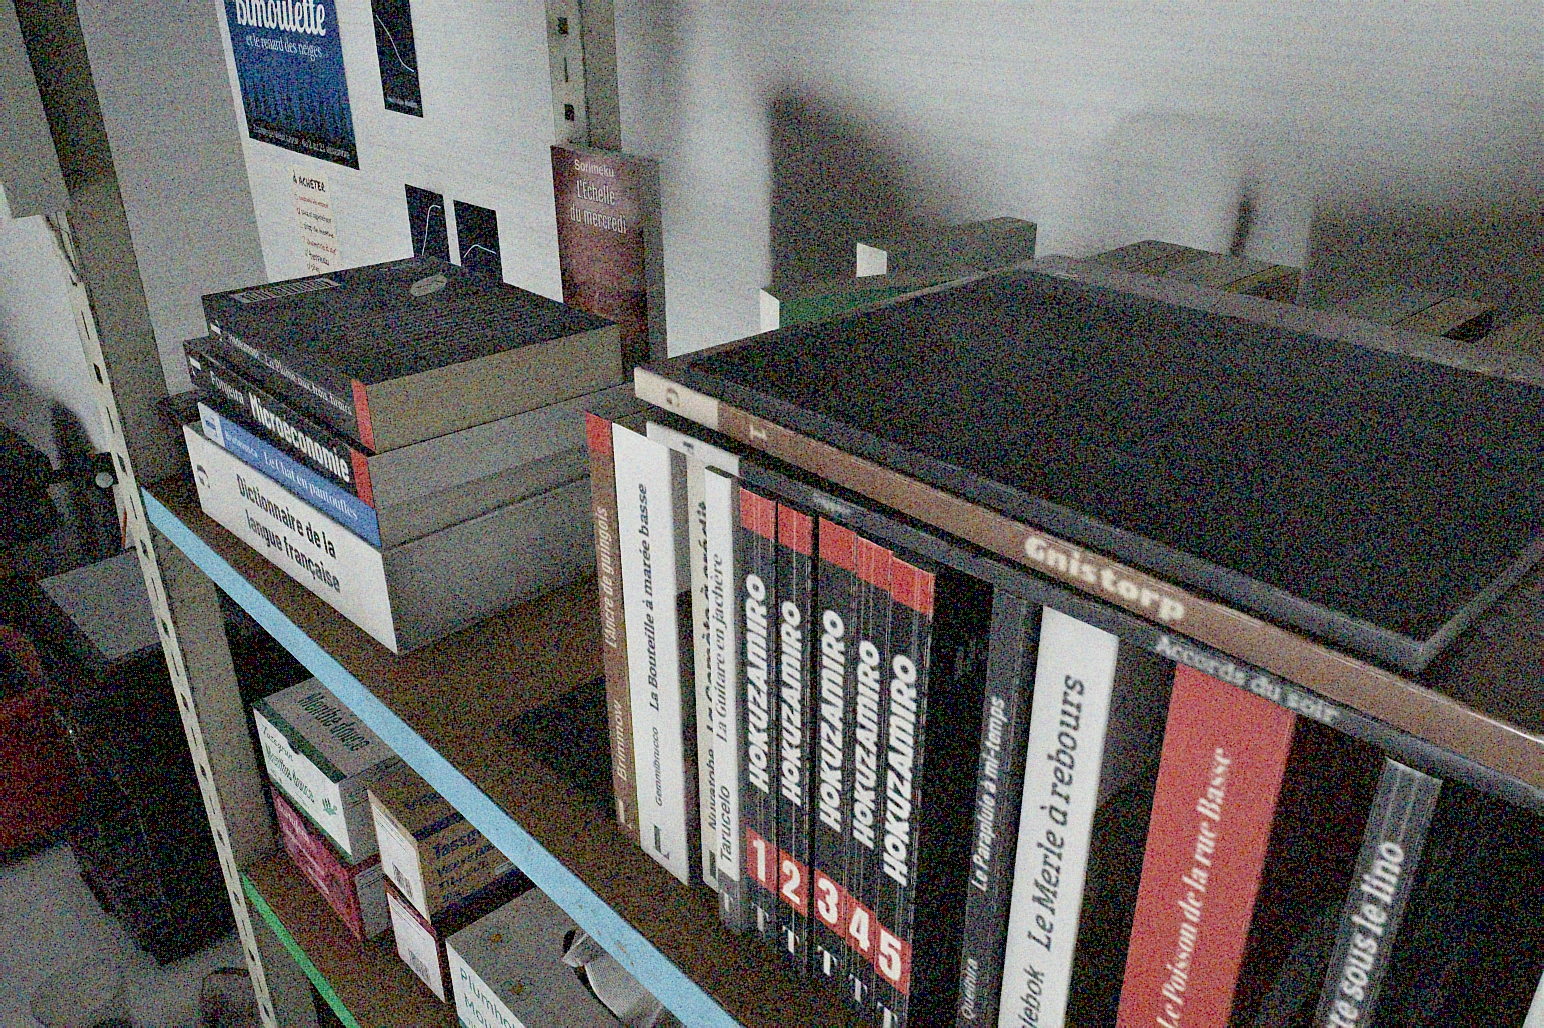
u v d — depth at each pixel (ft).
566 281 3.060
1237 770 0.852
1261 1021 1.006
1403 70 2.273
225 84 6.447
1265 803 0.843
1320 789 0.905
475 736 1.735
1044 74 2.836
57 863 4.466
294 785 2.790
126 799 4.507
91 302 2.354
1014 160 2.969
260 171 6.525
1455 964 1.009
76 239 2.302
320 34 5.498
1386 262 2.401
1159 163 2.691
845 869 1.224
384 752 2.658
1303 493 0.918
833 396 1.113
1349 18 2.315
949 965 1.238
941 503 0.978
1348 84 2.352
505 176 4.716
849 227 3.446
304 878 2.956
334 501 1.930
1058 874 1.016
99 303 2.365
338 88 5.530
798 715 1.188
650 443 1.227
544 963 2.394
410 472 1.847
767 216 3.684
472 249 5.072
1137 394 1.117
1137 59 2.655
